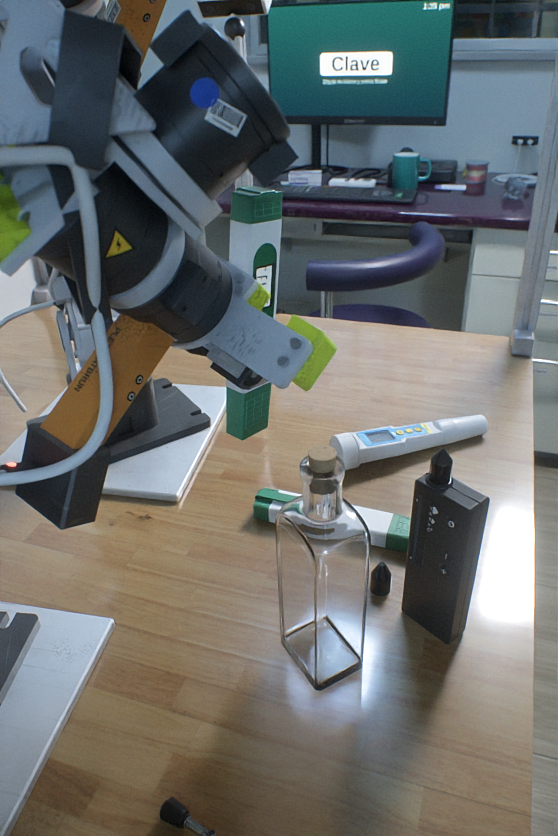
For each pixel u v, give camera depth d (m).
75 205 0.239
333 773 0.389
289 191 1.809
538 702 1.255
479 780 0.381
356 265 1.192
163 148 0.242
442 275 2.263
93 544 0.574
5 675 0.436
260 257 0.381
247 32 2.117
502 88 1.920
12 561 0.559
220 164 0.258
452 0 1.630
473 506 0.400
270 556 0.554
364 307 1.593
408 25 1.693
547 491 1.819
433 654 0.461
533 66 1.863
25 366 0.890
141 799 0.379
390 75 1.772
